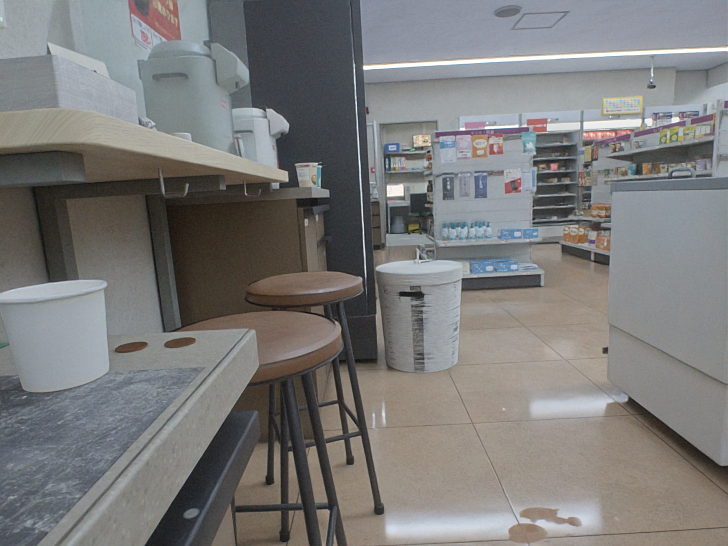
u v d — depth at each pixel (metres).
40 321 0.262
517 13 4.727
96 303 0.286
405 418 1.790
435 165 4.131
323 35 2.111
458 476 1.402
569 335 2.668
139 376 0.291
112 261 1.240
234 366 0.327
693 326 1.350
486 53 6.150
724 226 1.208
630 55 6.556
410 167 10.674
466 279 4.021
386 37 5.322
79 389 0.274
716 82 7.404
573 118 6.772
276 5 2.090
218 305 1.586
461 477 1.396
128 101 0.538
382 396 1.999
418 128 10.516
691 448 1.466
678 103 7.681
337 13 2.093
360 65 2.136
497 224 4.218
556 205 7.138
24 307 0.259
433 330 2.189
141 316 1.382
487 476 1.393
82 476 0.183
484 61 6.382
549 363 2.261
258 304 1.118
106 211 1.223
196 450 0.251
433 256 4.660
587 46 6.043
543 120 6.752
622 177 4.636
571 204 7.245
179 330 0.784
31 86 0.416
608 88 7.401
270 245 1.547
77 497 0.169
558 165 7.368
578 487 1.313
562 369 2.177
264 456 1.575
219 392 0.293
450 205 4.192
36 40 0.980
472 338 2.719
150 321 1.437
